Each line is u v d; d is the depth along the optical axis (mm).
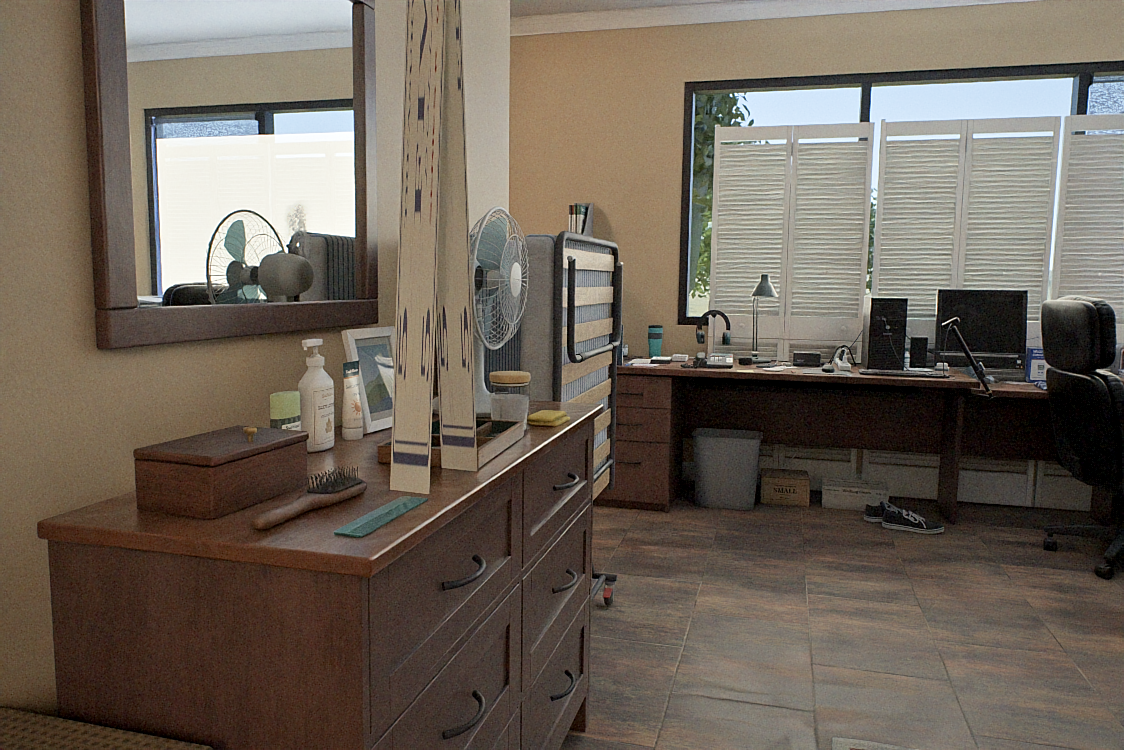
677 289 4789
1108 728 2194
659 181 4746
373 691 981
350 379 1578
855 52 4403
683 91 4666
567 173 4883
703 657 2578
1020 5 4178
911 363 4253
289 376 1716
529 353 2204
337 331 1893
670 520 4052
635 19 4666
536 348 2197
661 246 4781
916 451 4368
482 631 1343
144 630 1028
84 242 1201
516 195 4979
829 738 2129
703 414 4646
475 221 2698
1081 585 3244
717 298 4686
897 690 2385
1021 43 4195
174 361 1389
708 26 4587
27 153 1105
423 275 1187
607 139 4800
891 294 4432
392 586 1018
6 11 1067
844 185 4442
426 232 1184
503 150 2931
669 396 4093
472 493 1217
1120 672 2515
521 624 1560
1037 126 4163
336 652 957
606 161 4814
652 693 2349
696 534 3833
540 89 4873
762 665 2530
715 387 4431
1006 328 4136
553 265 2175
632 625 2811
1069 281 4202
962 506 4382
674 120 4688
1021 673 2500
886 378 3798
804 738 2127
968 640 2728
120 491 1287
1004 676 2479
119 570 1029
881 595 3112
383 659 1003
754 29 4525
